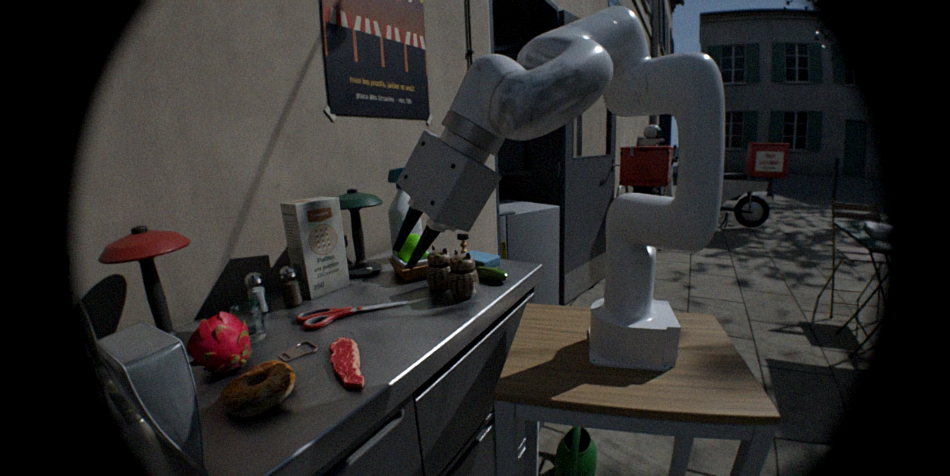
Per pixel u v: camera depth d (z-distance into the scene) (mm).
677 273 3273
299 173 863
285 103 812
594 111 3219
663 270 3373
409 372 511
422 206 426
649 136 5668
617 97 512
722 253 3773
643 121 6247
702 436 465
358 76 983
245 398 403
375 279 887
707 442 1354
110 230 538
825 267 3132
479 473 784
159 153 600
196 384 470
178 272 647
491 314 716
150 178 591
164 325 541
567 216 2571
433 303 731
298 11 805
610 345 585
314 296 781
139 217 580
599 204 2959
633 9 4857
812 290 2663
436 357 566
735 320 2326
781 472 1129
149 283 520
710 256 3699
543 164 2549
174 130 618
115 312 549
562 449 1193
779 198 7260
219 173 702
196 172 662
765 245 3969
